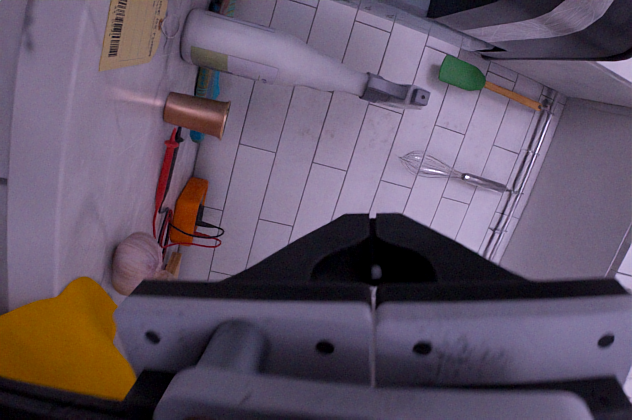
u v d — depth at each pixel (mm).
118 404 66
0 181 226
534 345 55
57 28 161
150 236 332
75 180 204
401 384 61
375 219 128
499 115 872
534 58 350
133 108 284
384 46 791
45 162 181
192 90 550
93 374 217
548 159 914
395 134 861
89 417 63
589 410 50
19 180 182
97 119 215
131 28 226
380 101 483
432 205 929
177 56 387
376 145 863
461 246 99
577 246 775
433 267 90
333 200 895
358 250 108
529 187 947
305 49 403
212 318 60
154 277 333
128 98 265
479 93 851
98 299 296
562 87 802
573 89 773
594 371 55
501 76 843
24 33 159
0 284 245
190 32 370
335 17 760
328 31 769
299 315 59
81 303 229
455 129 871
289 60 394
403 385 60
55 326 207
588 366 55
